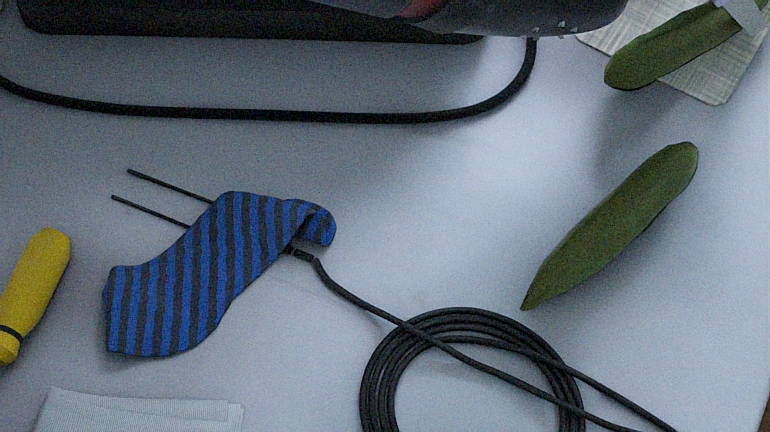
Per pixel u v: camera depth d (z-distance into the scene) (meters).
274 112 1.068
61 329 0.986
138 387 0.967
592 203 1.047
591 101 1.091
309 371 0.977
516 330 0.991
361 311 1.000
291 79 1.093
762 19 1.094
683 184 1.024
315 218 1.013
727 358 0.990
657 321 1.002
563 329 0.997
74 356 0.976
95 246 1.018
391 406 0.961
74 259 1.013
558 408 0.969
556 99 1.091
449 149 1.066
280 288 1.007
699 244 1.033
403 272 1.015
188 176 1.048
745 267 1.025
